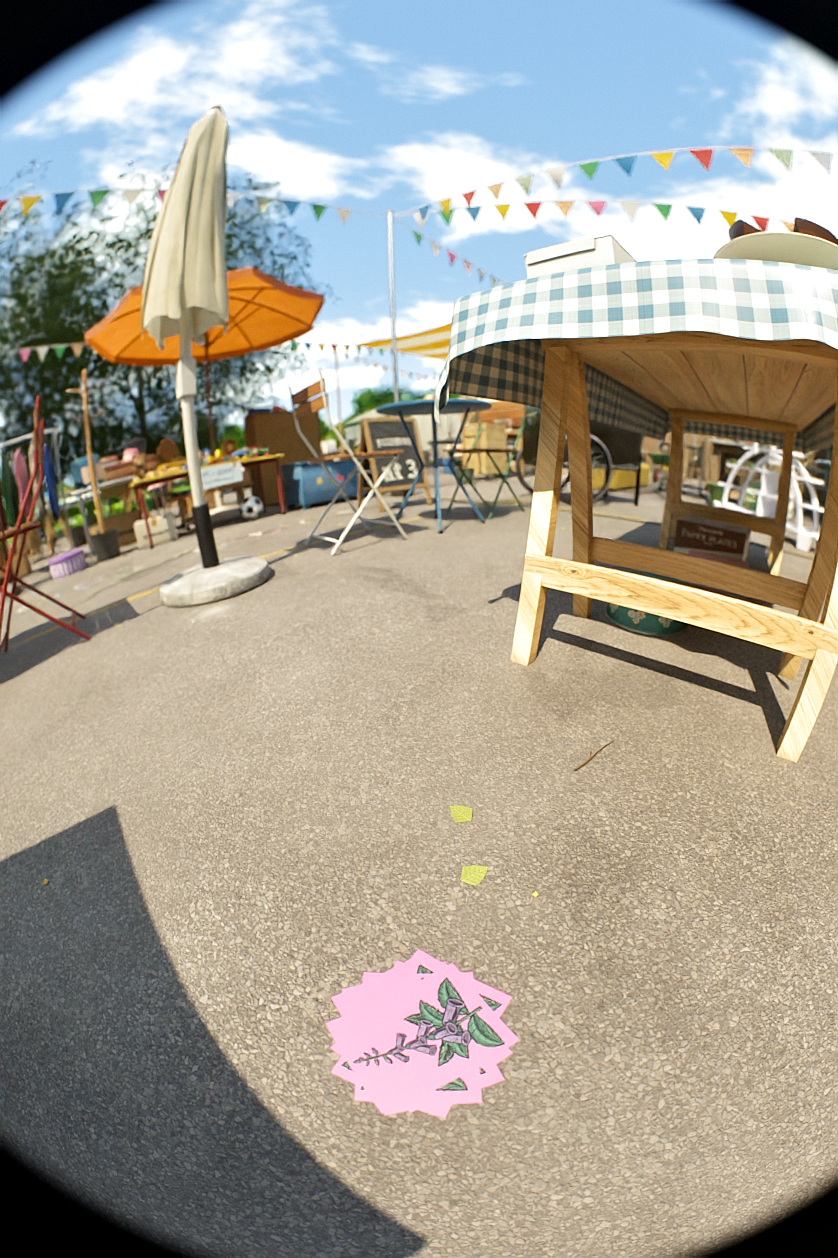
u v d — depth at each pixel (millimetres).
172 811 456
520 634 817
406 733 639
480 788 522
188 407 1128
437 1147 113
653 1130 93
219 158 601
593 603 1121
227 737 622
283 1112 130
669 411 1642
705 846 378
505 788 519
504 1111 145
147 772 522
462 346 557
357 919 342
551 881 377
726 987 208
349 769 562
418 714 685
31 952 178
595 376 1025
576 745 588
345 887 379
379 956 302
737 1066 122
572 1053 191
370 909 354
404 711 694
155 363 3143
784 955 210
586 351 649
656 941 283
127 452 2773
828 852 300
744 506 3281
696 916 296
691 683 712
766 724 562
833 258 191
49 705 666
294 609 1169
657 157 1033
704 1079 125
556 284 424
